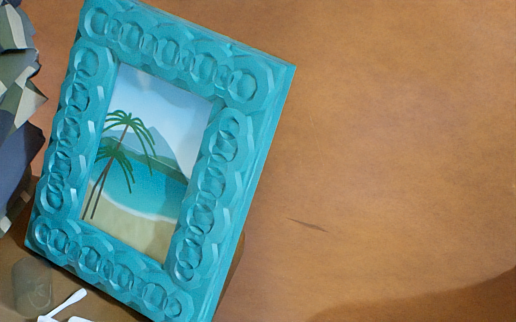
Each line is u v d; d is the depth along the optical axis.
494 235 1.186
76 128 0.615
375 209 1.225
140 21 0.573
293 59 1.129
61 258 0.644
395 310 1.320
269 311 1.404
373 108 1.134
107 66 0.593
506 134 1.092
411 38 1.059
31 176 0.725
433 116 1.112
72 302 0.634
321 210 1.256
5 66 0.604
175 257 0.595
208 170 0.569
